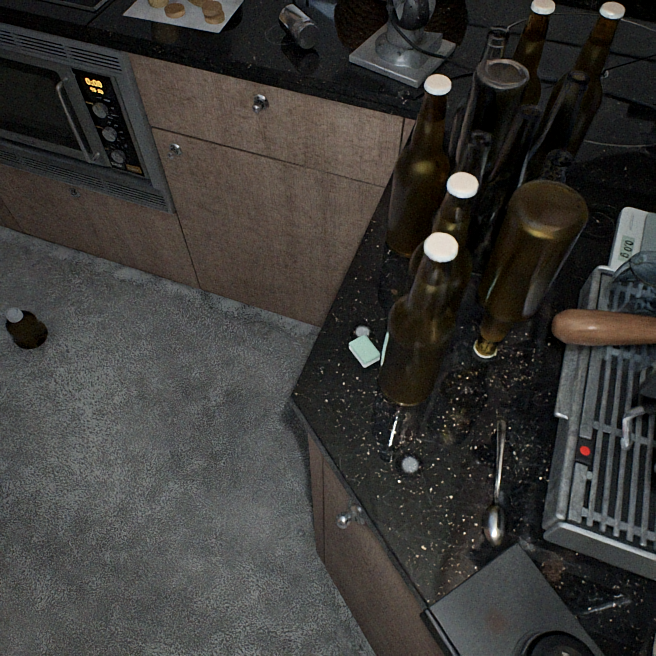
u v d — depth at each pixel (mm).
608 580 561
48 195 1686
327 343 709
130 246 1755
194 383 1683
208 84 1129
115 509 1481
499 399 668
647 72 1028
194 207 1474
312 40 1046
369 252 791
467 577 562
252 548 1430
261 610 1354
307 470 1541
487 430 647
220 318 1813
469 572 564
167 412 1633
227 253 1592
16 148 1534
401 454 631
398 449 634
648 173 881
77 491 1505
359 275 769
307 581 1389
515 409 661
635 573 564
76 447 1573
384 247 796
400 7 923
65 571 1398
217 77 1107
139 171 1428
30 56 1246
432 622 535
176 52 1075
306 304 1658
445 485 612
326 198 1270
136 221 1628
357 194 1225
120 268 1923
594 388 608
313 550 1428
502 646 525
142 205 1527
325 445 636
